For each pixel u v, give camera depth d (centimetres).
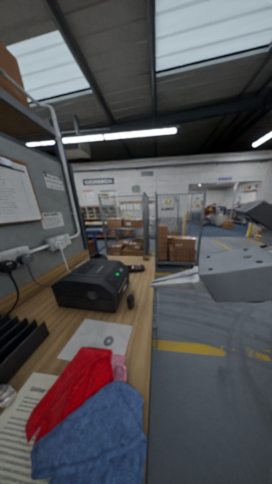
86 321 45.1
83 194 446.5
